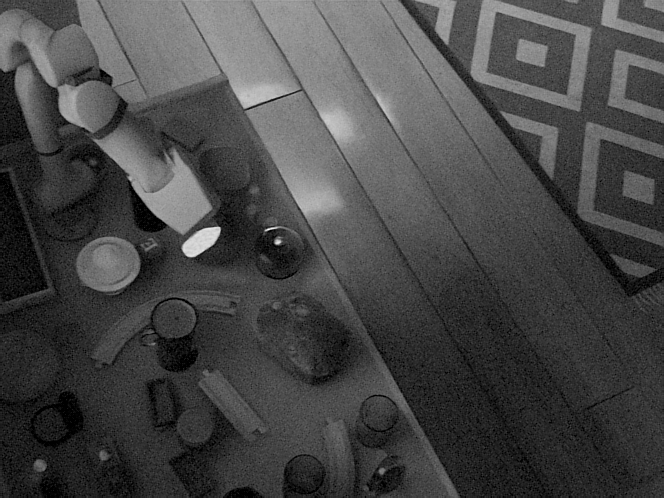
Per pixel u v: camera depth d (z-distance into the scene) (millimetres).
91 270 1885
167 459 1827
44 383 1831
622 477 2480
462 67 3010
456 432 2494
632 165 2900
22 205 2000
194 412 1797
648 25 3144
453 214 2781
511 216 2794
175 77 2908
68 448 1821
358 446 1869
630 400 2575
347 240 2714
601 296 2704
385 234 2733
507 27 3095
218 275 2003
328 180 2795
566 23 3122
